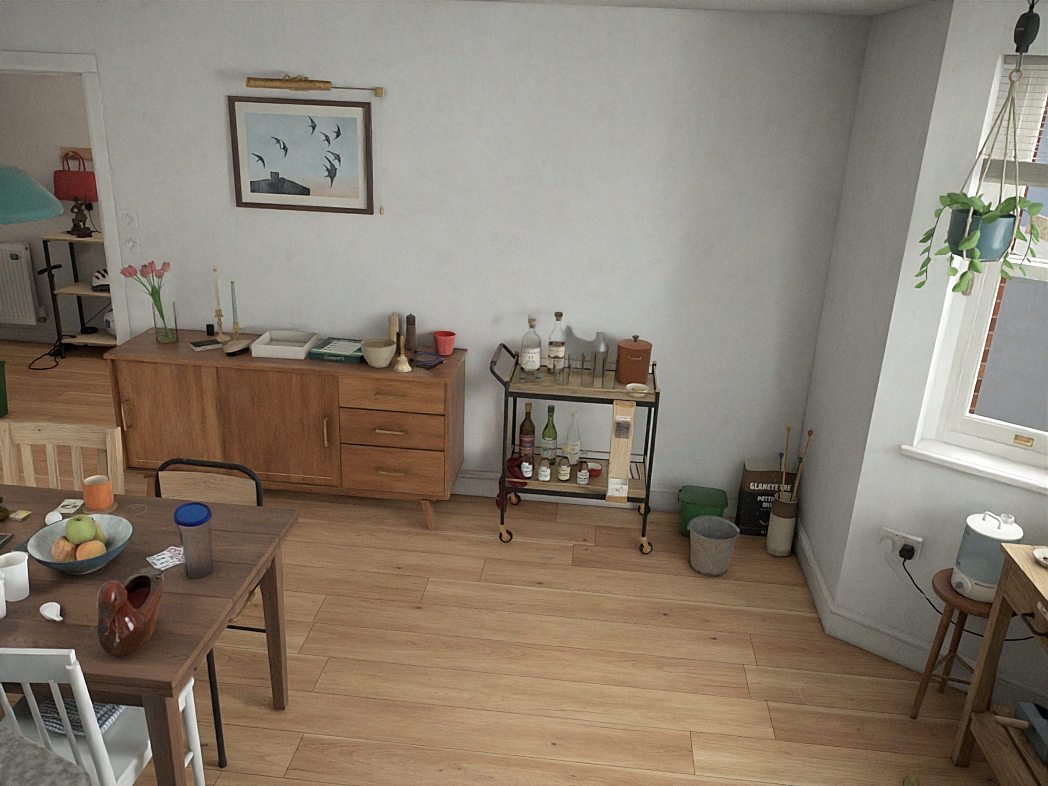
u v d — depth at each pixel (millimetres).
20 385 5741
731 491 4387
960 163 2795
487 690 3117
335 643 3333
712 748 2892
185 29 3870
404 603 3598
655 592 3748
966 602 2836
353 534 4106
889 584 3312
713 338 4119
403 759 2792
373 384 3894
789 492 4153
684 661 3315
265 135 3993
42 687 2128
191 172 4096
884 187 3239
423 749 2836
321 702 3024
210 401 4040
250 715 2951
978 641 3152
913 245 2948
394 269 4161
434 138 3926
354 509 4335
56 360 6229
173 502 2804
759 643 3439
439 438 3955
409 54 3810
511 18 3716
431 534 4135
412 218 4065
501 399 4340
